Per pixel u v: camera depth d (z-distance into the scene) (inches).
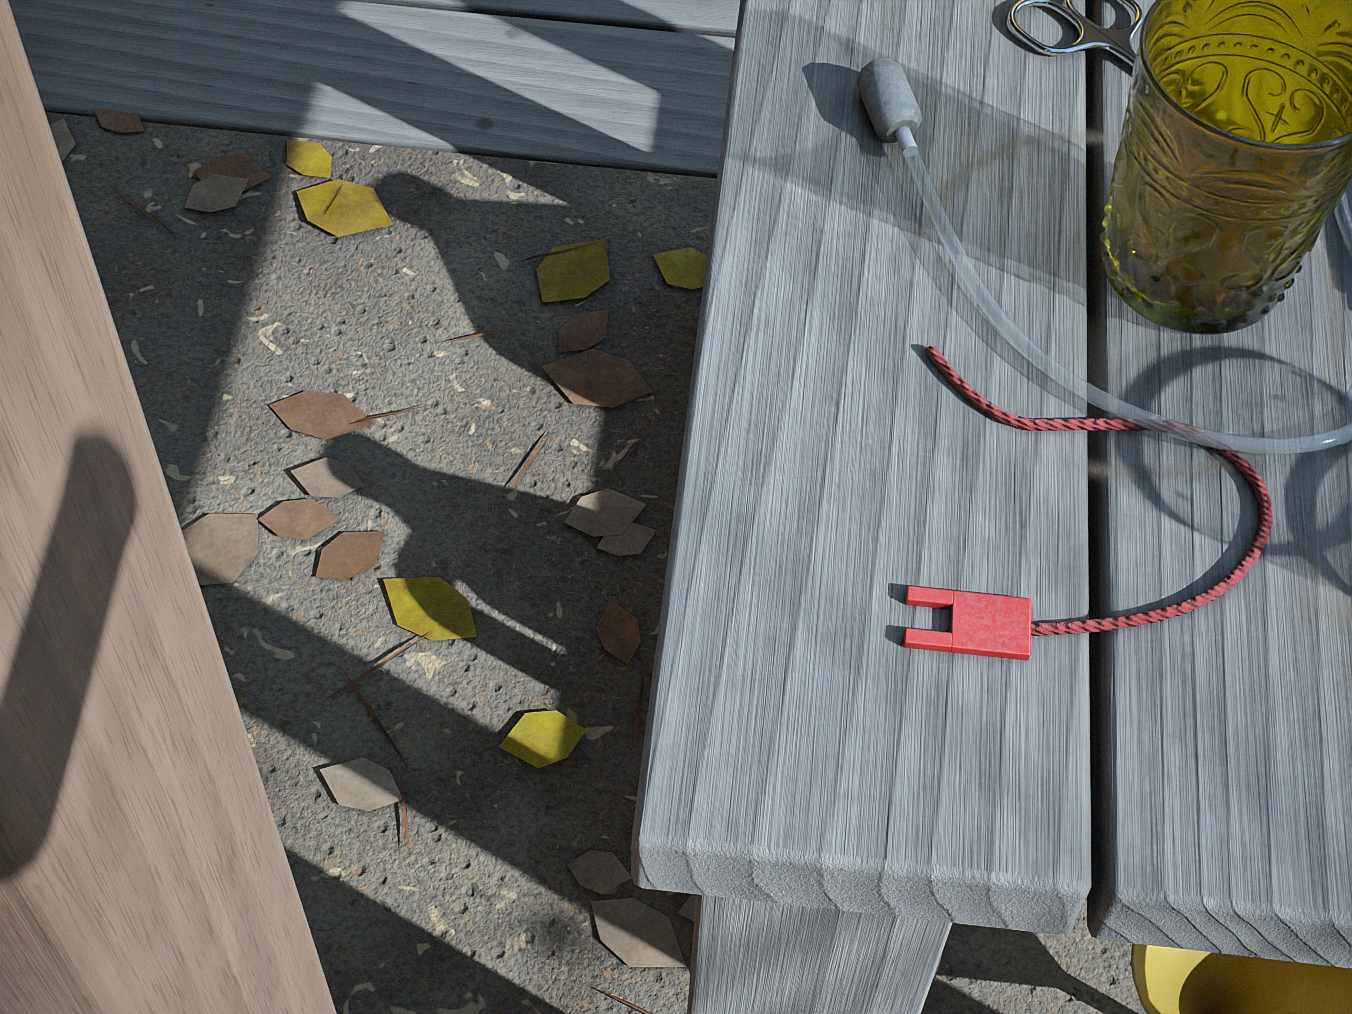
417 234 54.43
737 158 29.22
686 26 59.01
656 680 24.46
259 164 55.68
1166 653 24.84
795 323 27.55
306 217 54.43
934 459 26.35
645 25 59.10
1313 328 27.75
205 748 17.83
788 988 28.70
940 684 24.49
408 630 47.61
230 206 54.61
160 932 17.01
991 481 26.17
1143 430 26.72
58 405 13.25
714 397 26.82
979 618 24.84
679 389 51.76
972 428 26.64
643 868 23.80
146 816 16.24
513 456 50.46
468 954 43.23
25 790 13.39
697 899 26.66
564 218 54.89
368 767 45.47
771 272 28.04
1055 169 29.26
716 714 24.18
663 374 52.02
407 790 45.32
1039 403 26.90
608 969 43.12
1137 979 38.64
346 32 58.43
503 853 44.53
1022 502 26.00
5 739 12.92
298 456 50.30
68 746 14.16
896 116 28.95
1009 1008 42.88
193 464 50.08
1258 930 23.37
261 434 50.64
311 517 49.15
